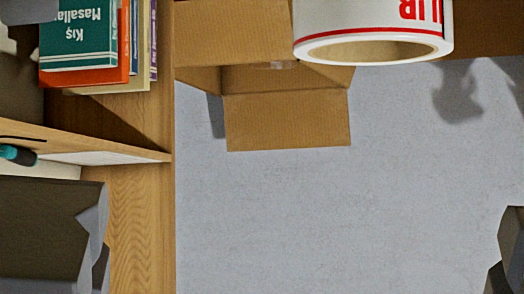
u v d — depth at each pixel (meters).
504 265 0.104
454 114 2.625
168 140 2.175
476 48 2.561
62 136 1.787
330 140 2.651
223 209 2.779
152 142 2.185
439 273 2.598
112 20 2.019
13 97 2.166
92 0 2.028
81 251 0.094
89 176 2.220
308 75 2.662
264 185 2.753
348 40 0.714
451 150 2.619
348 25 0.708
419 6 0.711
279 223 2.731
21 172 2.029
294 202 2.724
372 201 2.665
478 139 2.602
